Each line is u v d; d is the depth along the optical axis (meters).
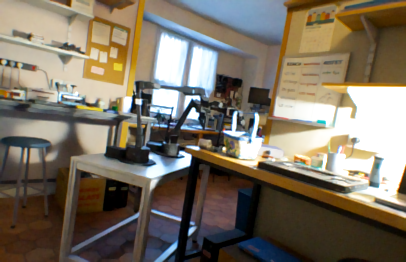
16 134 2.363
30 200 2.407
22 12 2.247
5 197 2.379
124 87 2.916
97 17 2.611
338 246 1.539
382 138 1.381
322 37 1.686
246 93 5.015
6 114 2.294
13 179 2.405
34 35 2.142
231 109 1.620
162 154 1.849
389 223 0.779
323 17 1.689
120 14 2.760
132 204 2.694
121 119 2.265
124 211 2.492
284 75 1.857
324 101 1.639
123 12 2.776
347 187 0.918
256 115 1.284
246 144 1.311
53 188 2.618
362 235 1.452
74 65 2.566
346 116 1.551
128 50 2.876
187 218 1.522
